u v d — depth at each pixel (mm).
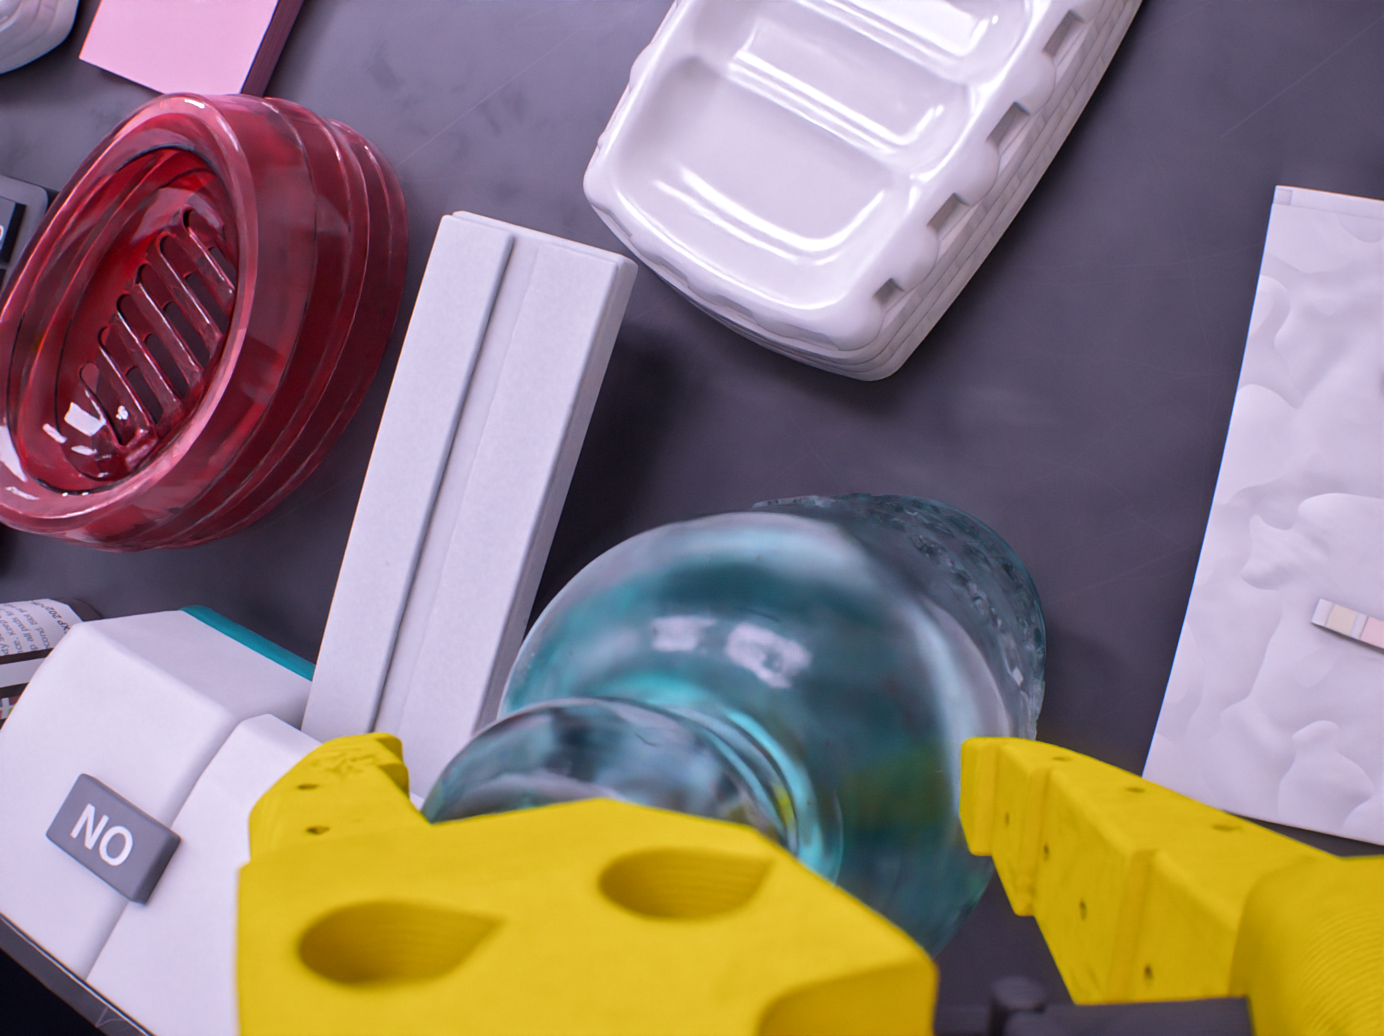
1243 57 208
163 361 308
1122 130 217
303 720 248
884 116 214
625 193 226
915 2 211
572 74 260
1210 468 214
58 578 327
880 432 237
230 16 286
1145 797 82
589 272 220
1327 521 203
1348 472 201
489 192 268
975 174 203
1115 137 218
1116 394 220
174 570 308
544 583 266
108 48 304
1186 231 214
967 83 203
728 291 219
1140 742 220
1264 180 208
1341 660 203
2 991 204
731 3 221
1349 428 201
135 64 300
